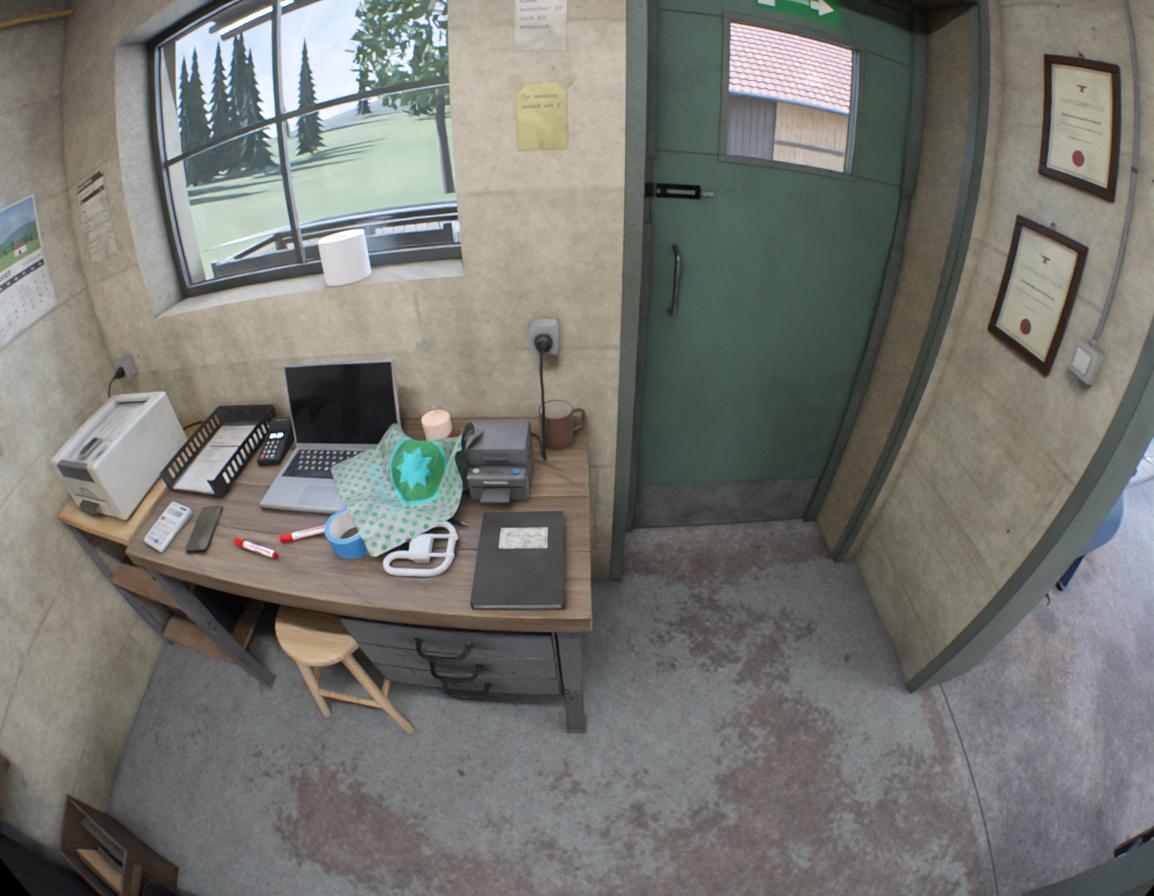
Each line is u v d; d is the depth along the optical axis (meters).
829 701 1.175
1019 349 0.807
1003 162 0.740
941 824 0.690
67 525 0.770
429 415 1.059
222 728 0.971
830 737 1.067
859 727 1.074
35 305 0.638
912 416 1.241
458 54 0.714
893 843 0.700
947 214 0.940
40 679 0.458
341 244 0.956
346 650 0.930
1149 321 0.384
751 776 1.005
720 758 1.068
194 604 0.901
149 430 0.910
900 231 1.149
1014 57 0.539
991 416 0.940
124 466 0.800
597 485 1.370
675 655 1.385
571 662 0.869
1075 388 0.630
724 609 1.528
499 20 0.676
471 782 1.010
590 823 0.919
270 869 0.608
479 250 0.967
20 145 0.362
